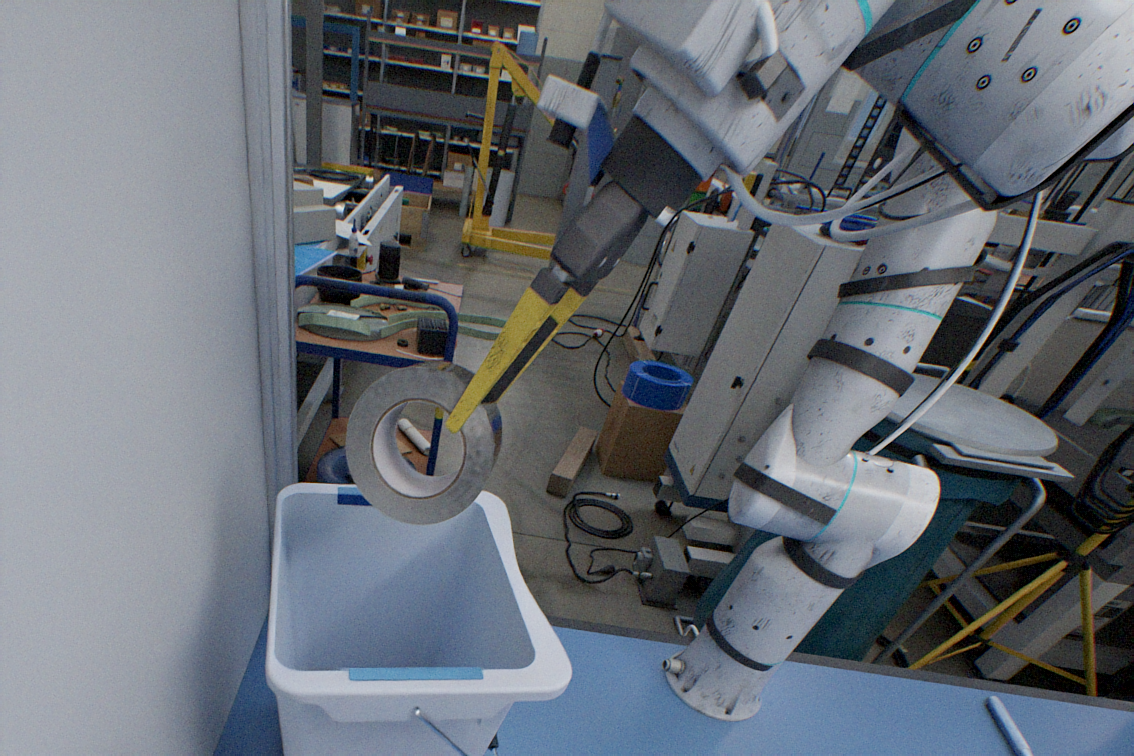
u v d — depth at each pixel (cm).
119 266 41.1
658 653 106.8
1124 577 181.9
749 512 76.2
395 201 342.8
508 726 91.5
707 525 235.1
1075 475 191.8
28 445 34.4
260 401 80.0
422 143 892.2
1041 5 30.1
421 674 51.2
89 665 45.0
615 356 431.8
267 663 50.6
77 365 37.9
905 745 97.6
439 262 566.0
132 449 46.7
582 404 363.5
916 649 230.5
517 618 59.5
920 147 64.5
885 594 162.1
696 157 34.9
